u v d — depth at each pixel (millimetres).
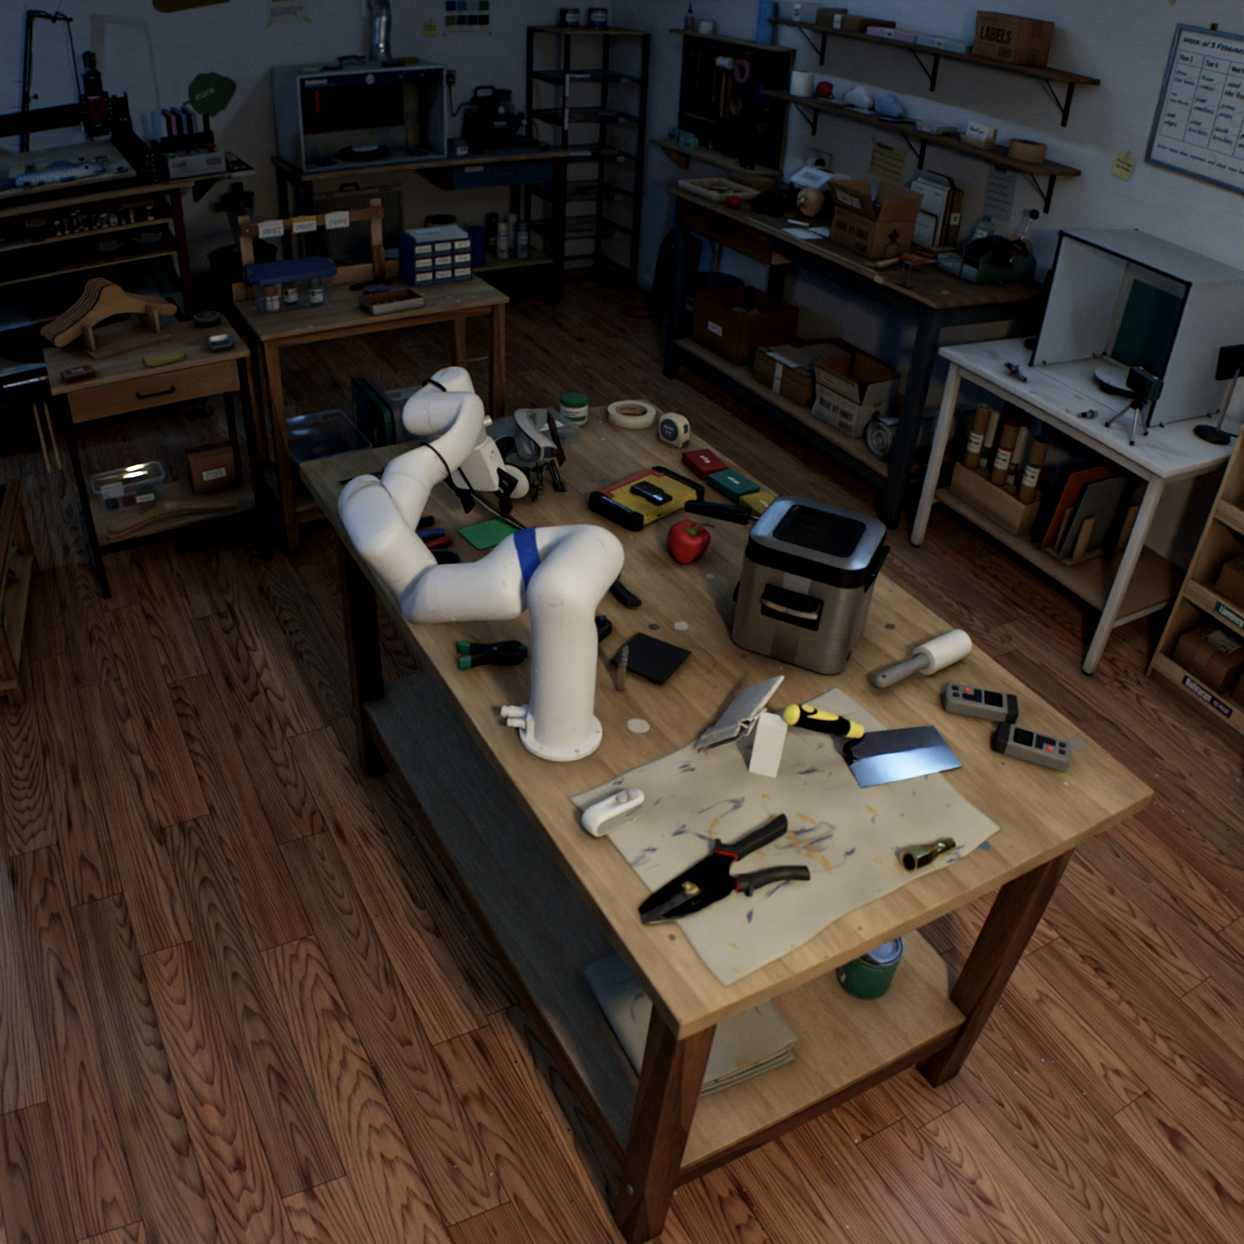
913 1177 1917
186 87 4897
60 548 3723
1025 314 3601
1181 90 2867
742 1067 1809
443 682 1748
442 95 4979
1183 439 2888
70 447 3120
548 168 5383
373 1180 1918
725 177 5161
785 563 1683
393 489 1709
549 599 1426
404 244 3548
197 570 3605
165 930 2382
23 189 3793
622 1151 1744
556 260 5726
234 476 3644
